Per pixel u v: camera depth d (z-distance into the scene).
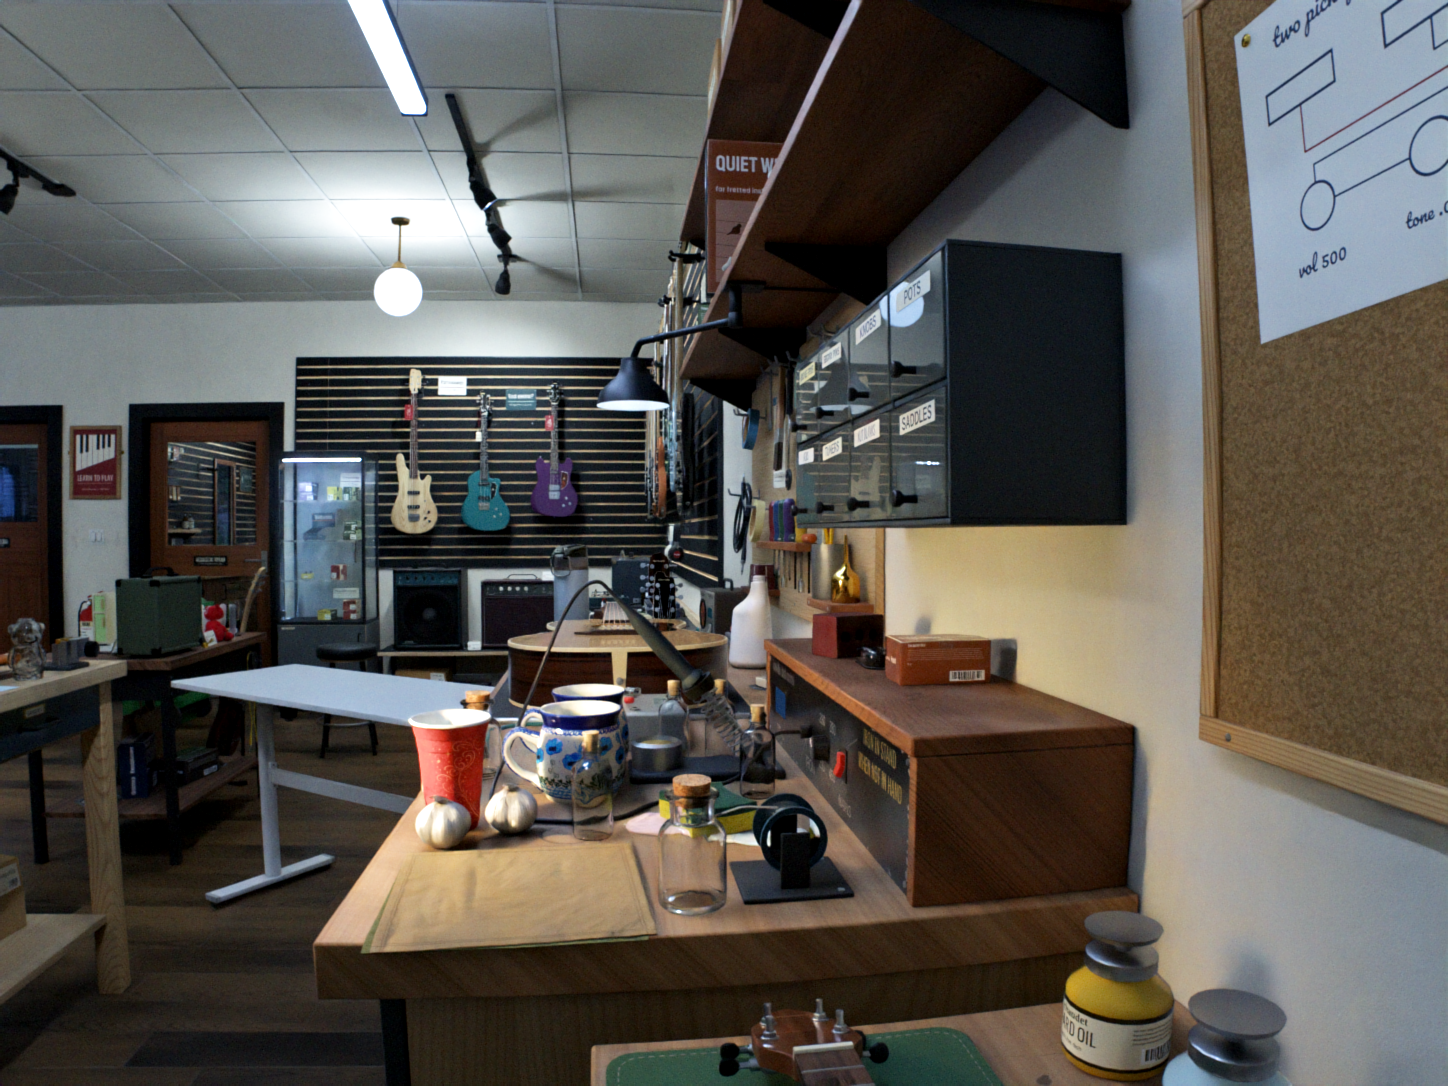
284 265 5.581
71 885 2.933
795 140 1.001
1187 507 0.661
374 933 0.643
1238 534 0.584
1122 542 0.753
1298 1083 0.520
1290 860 0.542
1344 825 0.497
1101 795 0.725
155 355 6.351
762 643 1.994
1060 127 0.834
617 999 0.675
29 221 4.514
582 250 5.524
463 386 6.644
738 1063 0.549
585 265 5.844
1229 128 0.574
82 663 2.149
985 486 0.726
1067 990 0.583
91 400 6.292
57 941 2.046
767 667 1.367
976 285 0.723
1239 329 0.577
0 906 2.032
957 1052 0.589
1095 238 0.782
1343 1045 0.487
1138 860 0.718
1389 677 0.454
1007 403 0.728
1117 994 0.555
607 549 6.813
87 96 3.223
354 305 6.545
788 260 1.377
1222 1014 0.460
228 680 2.934
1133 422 0.733
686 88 3.430
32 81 3.080
